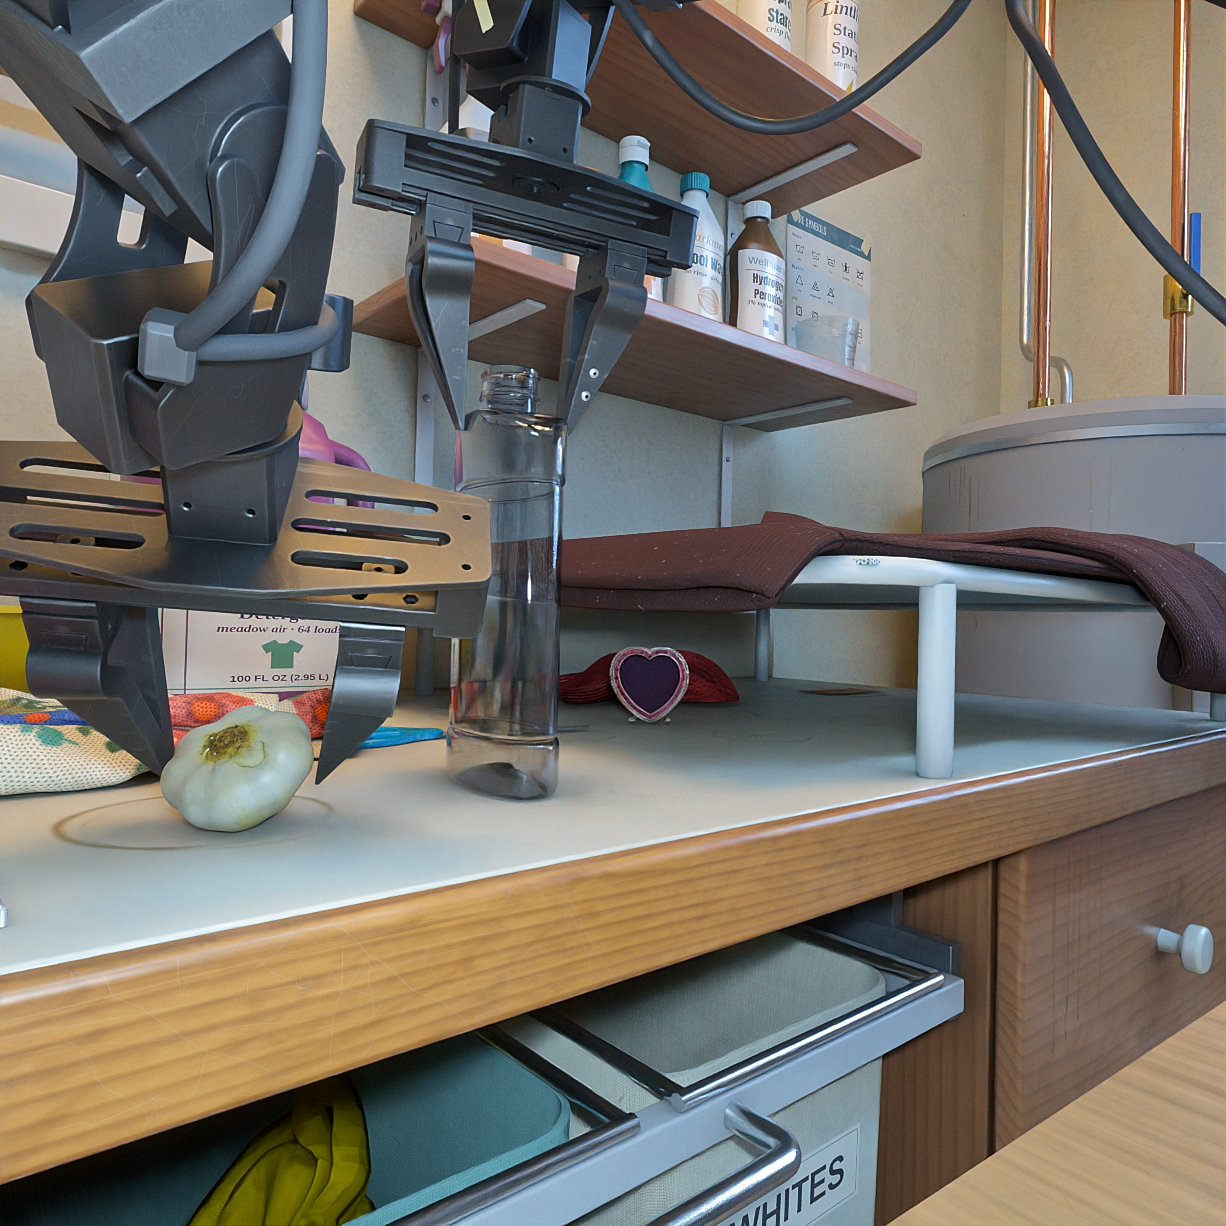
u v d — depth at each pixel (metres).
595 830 0.317
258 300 0.212
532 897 0.257
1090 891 0.579
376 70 0.885
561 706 0.762
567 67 0.379
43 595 0.244
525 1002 0.255
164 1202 0.654
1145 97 1.558
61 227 0.692
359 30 0.873
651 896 0.288
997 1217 0.289
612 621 1.061
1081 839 0.570
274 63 0.171
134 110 0.142
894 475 1.496
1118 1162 0.320
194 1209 0.667
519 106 0.375
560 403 0.418
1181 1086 0.375
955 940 0.546
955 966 0.533
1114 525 1.057
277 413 0.212
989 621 1.156
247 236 0.181
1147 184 1.551
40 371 0.700
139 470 0.207
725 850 0.311
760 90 0.972
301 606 0.258
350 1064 0.221
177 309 0.200
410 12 0.860
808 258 1.339
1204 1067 0.392
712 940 0.307
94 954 0.195
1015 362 1.720
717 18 0.860
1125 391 1.568
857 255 1.422
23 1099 0.176
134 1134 0.190
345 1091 0.523
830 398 1.074
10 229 0.671
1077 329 1.634
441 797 0.368
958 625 1.204
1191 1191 0.304
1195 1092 0.370
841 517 1.398
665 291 0.968
